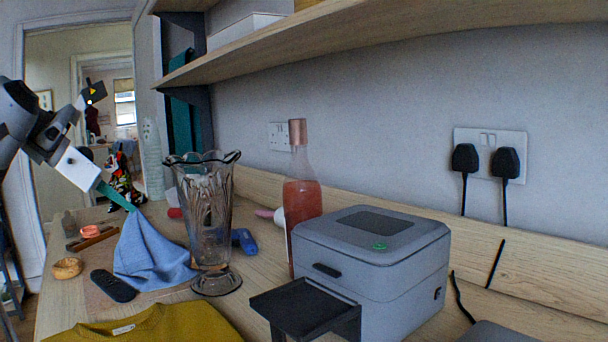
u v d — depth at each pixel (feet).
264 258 2.543
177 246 2.349
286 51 2.425
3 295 5.763
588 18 1.045
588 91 1.229
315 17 1.480
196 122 5.256
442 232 1.566
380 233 1.585
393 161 2.421
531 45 1.453
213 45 2.670
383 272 1.336
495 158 1.676
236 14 4.007
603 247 1.174
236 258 2.567
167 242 2.283
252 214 3.626
